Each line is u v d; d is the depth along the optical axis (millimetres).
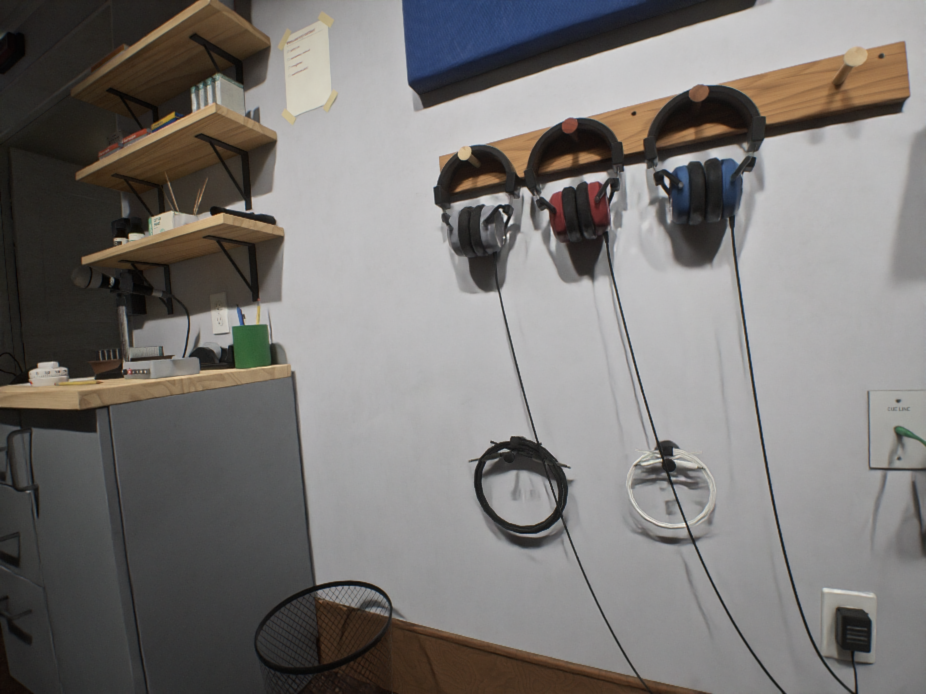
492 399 842
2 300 2109
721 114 633
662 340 706
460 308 858
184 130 946
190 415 808
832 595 620
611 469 754
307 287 1026
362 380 974
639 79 693
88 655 749
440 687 927
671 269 693
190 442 804
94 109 2256
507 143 777
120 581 680
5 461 847
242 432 910
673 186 613
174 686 741
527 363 807
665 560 725
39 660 856
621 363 736
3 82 1693
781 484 646
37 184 2240
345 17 932
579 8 677
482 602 881
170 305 1256
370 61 911
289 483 1018
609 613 771
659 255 700
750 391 657
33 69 1585
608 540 764
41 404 699
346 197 960
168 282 1254
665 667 734
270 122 1045
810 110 586
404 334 918
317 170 991
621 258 725
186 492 791
